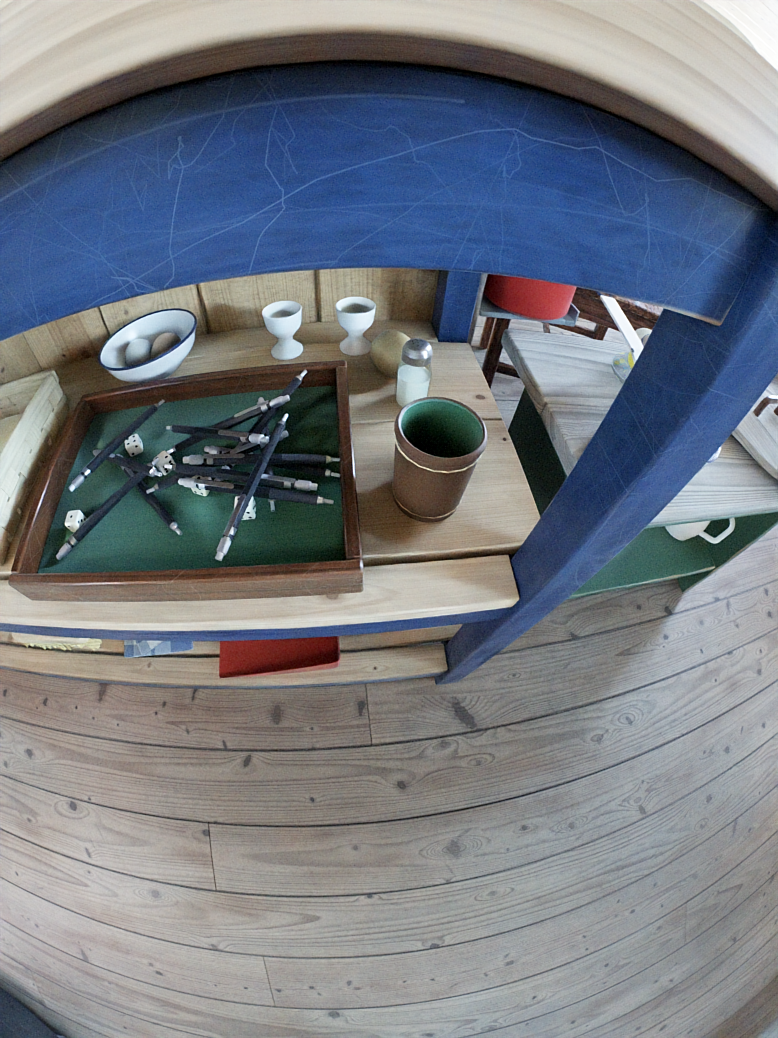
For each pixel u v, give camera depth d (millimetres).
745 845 432
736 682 667
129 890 406
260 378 402
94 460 322
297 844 515
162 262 76
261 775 578
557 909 438
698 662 702
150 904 399
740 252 73
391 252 85
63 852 412
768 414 447
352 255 84
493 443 407
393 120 55
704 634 739
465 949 403
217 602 300
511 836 531
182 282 82
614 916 409
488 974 364
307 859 501
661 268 85
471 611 326
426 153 63
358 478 373
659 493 181
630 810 539
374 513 353
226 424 351
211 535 317
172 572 269
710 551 702
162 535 314
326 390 419
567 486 237
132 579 263
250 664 563
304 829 531
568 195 70
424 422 326
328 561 282
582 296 701
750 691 650
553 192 70
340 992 341
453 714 657
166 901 411
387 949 405
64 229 58
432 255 86
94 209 57
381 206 74
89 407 381
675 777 565
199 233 72
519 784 585
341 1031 276
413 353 365
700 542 716
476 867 500
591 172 63
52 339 437
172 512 327
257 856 494
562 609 773
